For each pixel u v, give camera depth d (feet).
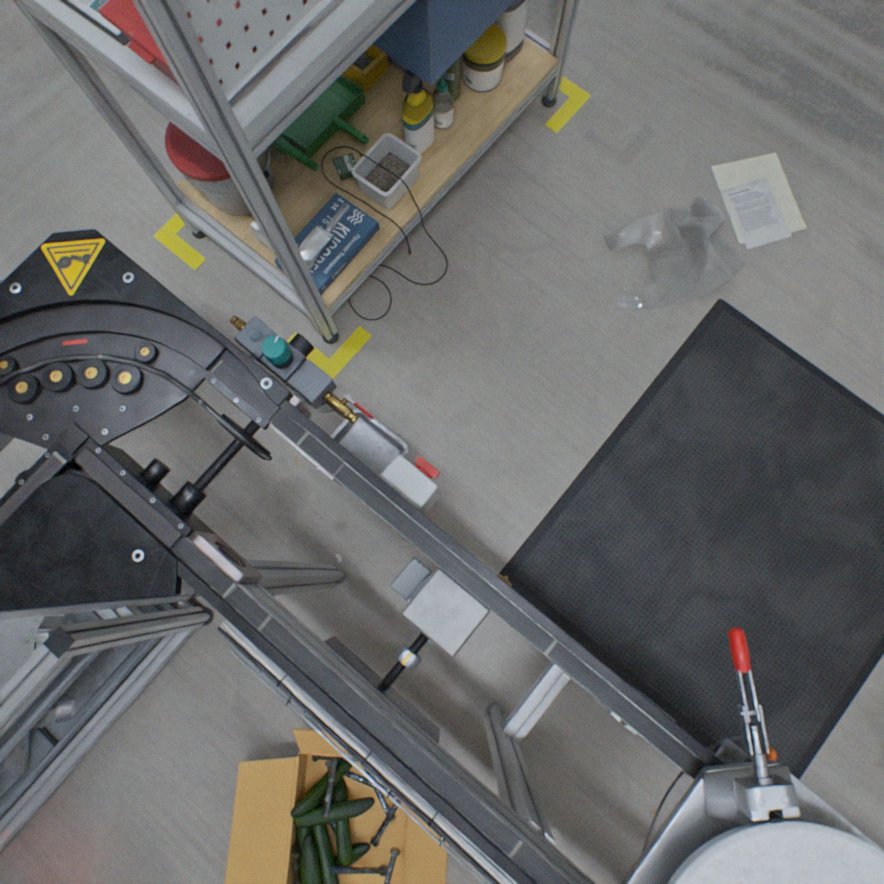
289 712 5.344
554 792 5.181
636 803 5.152
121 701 5.087
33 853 5.145
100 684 4.958
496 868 3.129
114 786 5.242
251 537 5.658
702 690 5.297
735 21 6.719
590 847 5.090
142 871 5.105
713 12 6.747
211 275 6.196
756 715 2.274
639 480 5.677
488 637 5.447
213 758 5.276
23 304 2.920
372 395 5.914
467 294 6.110
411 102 5.115
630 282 6.110
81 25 3.367
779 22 6.707
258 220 3.972
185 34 2.597
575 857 5.076
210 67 2.805
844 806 5.121
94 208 6.372
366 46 3.562
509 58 5.867
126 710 5.366
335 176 5.682
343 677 2.630
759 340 5.935
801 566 5.496
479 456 5.778
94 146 6.523
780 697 5.275
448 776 2.509
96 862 5.124
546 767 5.222
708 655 5.355
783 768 2.344
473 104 5.816
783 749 5.190
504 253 6.194
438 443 5.809
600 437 5.797
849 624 5.388
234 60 3.020
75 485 2.738
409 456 5.788
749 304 6.044
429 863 4.557
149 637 4.461
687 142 6.422
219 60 2.950
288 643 2.625
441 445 5.805
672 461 5.708
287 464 5.791
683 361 5.903
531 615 2.605
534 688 4.380
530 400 5.880
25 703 3.475
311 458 2.803
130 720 5.349
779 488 5.641
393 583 3.501
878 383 5.861
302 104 3.455
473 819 2.474
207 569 2.694
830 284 6.074
